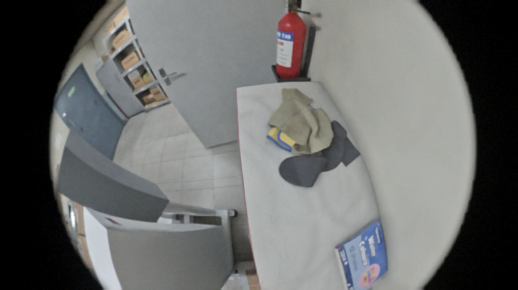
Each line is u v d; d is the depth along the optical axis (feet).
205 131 4.196
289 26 1.068
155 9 0.799
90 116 2.739
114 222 0.636
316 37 1.209
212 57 2.236
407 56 0.300
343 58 0.931
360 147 1.016
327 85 1.363
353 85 0.935
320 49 1.240
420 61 0.219
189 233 1.686
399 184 0.567
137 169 4.617
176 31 1.442
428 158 0.322
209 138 4.576
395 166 0.615
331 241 0.704
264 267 0.648
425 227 0.233
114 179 0.584
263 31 1.998
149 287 0.407
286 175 0.946
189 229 1.914
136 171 4.566
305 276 0.590
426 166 0.337
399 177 0.572
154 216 1.120
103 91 3.497
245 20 1.711
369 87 0.752
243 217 3.830
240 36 1.999
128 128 6.028
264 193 0.904
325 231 0.747
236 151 4.940
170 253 1.069
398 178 0.581
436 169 0.252
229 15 1.541
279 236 0.757
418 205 0.358
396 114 0.558
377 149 0.800
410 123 0.451
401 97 0.478
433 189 0.256
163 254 0.940
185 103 3.007
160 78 2.133
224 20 1.608
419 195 0.368
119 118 5.546
